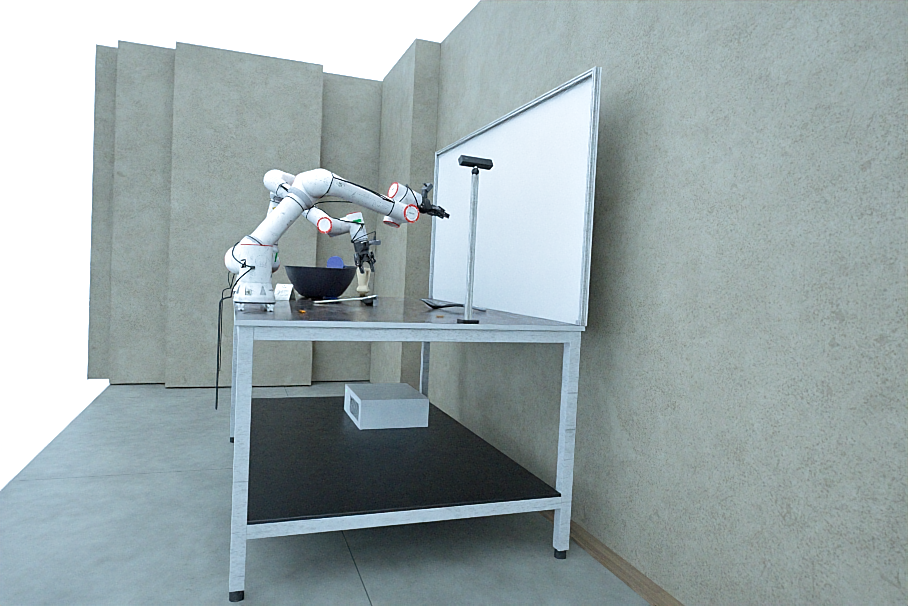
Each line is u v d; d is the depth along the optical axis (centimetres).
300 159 514.4
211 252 494.8
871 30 143.2
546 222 252.5
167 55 493.6
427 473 239.0
